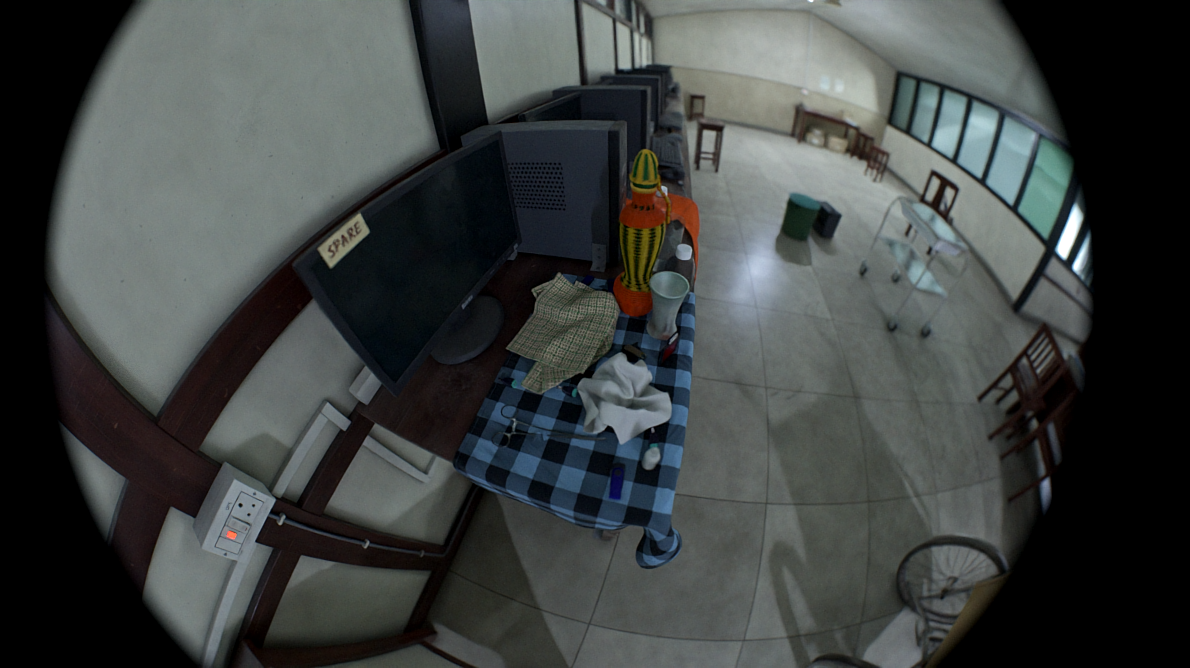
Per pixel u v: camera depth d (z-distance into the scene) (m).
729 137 4.754
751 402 1.295
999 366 0.817
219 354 0.243
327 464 0.430
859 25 2.398
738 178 3.263
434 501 0.814
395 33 0.422
